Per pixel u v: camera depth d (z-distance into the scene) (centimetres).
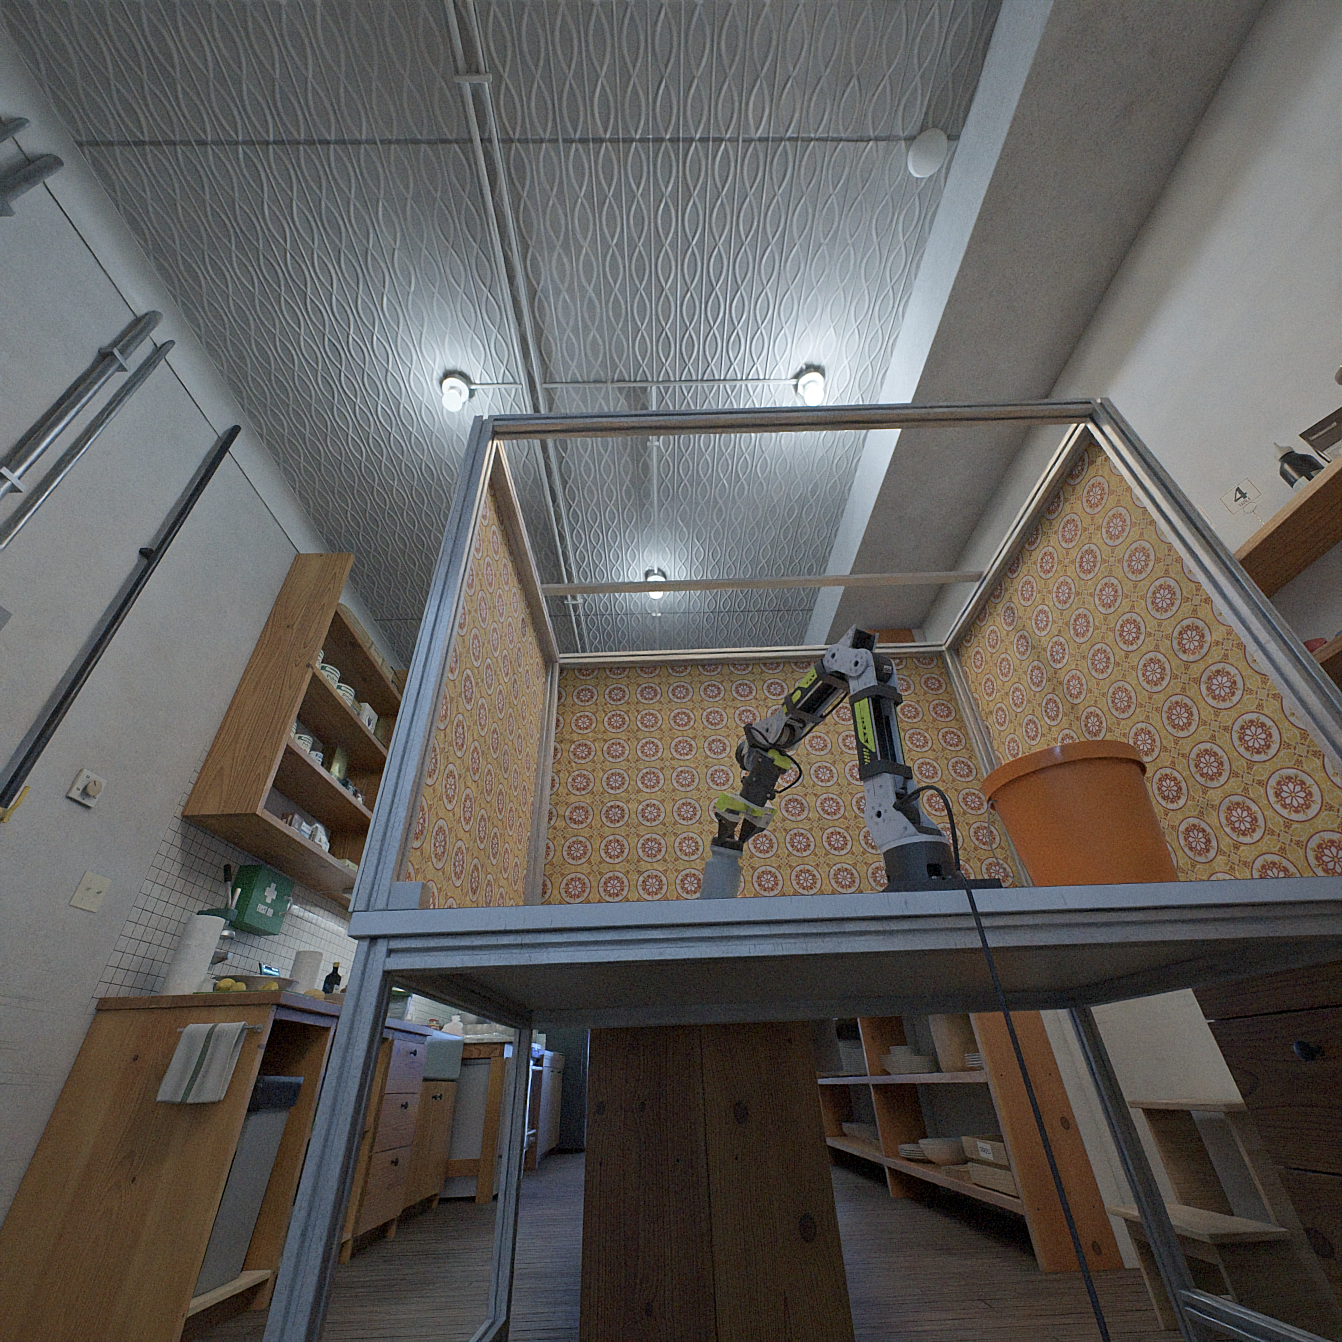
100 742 214.2
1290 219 153.5
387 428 287.0
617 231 224.1
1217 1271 165.1
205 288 235.2
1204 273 177.5
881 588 342.7
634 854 171.5
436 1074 371.2
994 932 73.5
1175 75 169.3
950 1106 350.0
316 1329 56.1
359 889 75.4
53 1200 181.5
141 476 234.5
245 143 200.1
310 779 303.3
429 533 341.5
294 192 211.3
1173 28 161.6
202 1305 176.2
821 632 389.7
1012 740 174.8
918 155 205.3
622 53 185.6
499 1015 118.3
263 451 294.3
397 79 188.7
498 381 269.8
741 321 252.0
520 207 217.0
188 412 259.3
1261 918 74.1
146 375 233.6
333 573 326.3
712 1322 132.2
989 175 187.8
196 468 263.0
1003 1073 240.7
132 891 225.6
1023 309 219.8
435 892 100.3
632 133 201.2
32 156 194.7
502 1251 122.0
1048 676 157.6
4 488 179.9
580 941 72.7
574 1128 669.2
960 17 181.6
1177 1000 193.4
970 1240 252.0
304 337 251.6
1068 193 191.2
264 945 299.7
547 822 176.8
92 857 210.1
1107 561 135.6
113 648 220.4
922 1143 313.3
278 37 180.4
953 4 179.4
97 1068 200.3
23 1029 186.0
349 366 262.1
